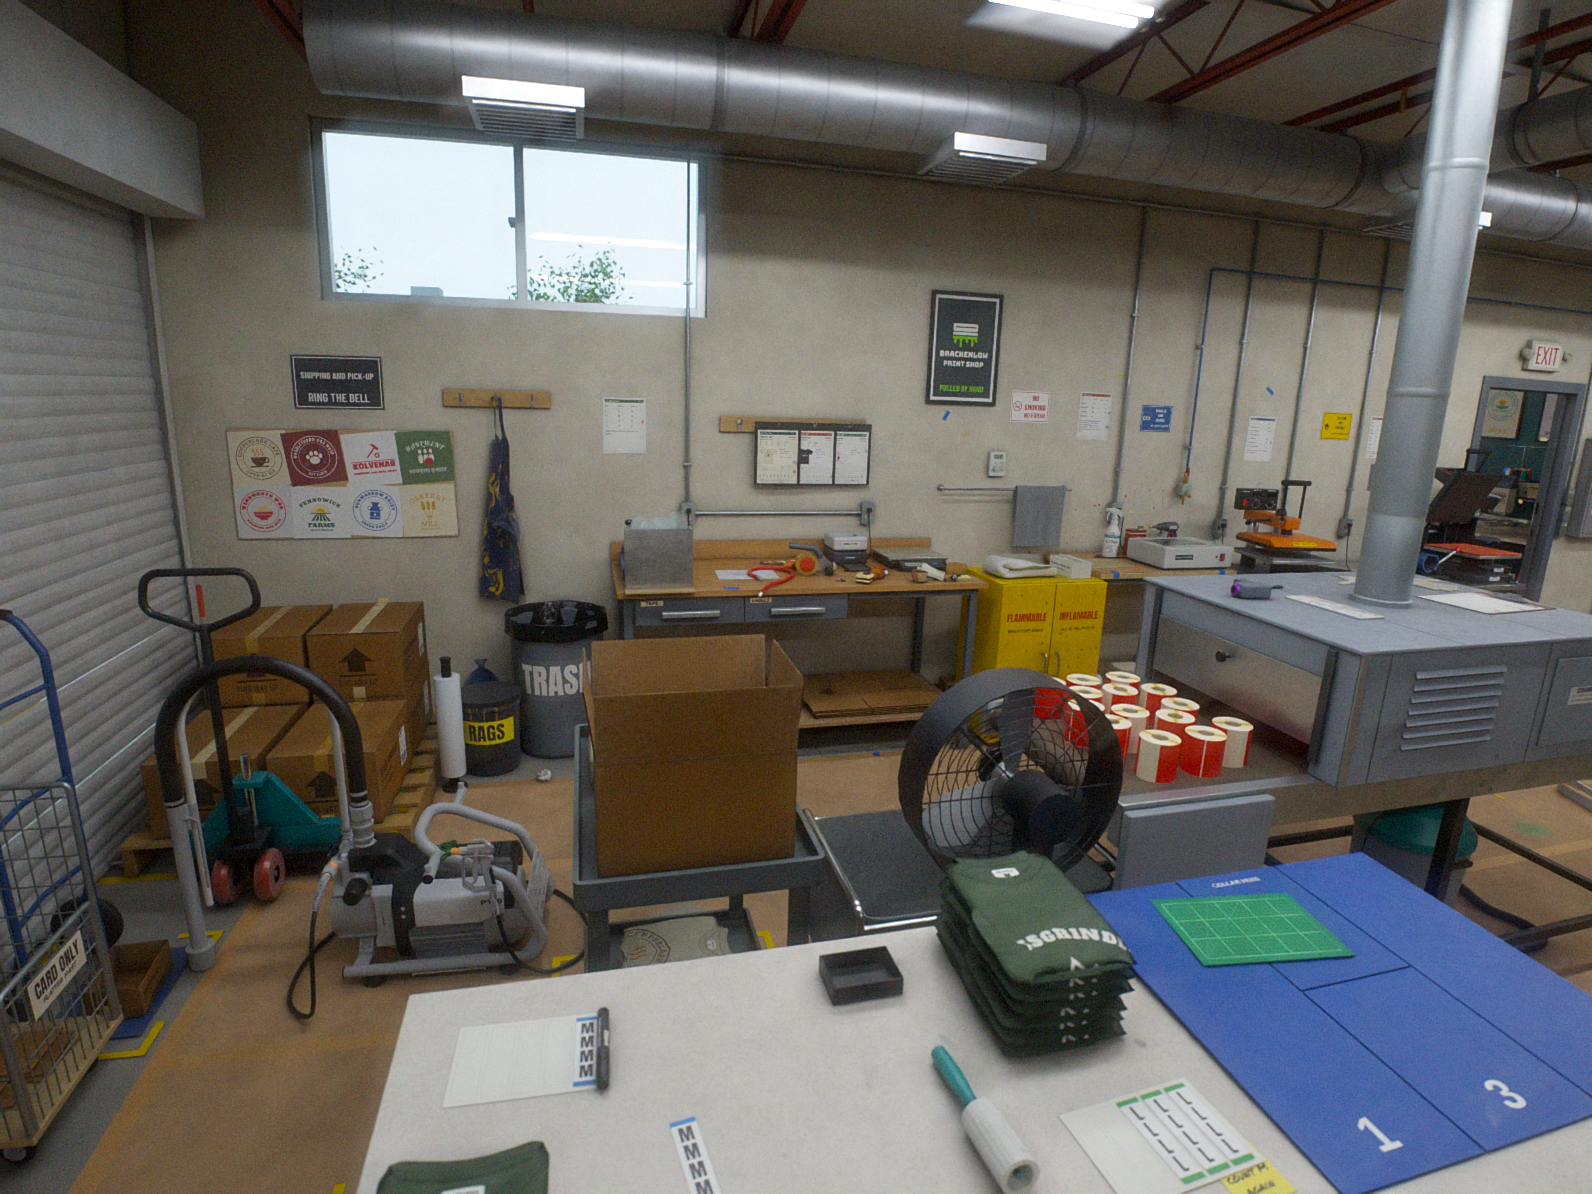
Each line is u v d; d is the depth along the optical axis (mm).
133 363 3370
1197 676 2488
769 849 1733
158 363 3525
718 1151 963
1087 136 3381
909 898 2566
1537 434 7785
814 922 2379
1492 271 5421
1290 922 1405
